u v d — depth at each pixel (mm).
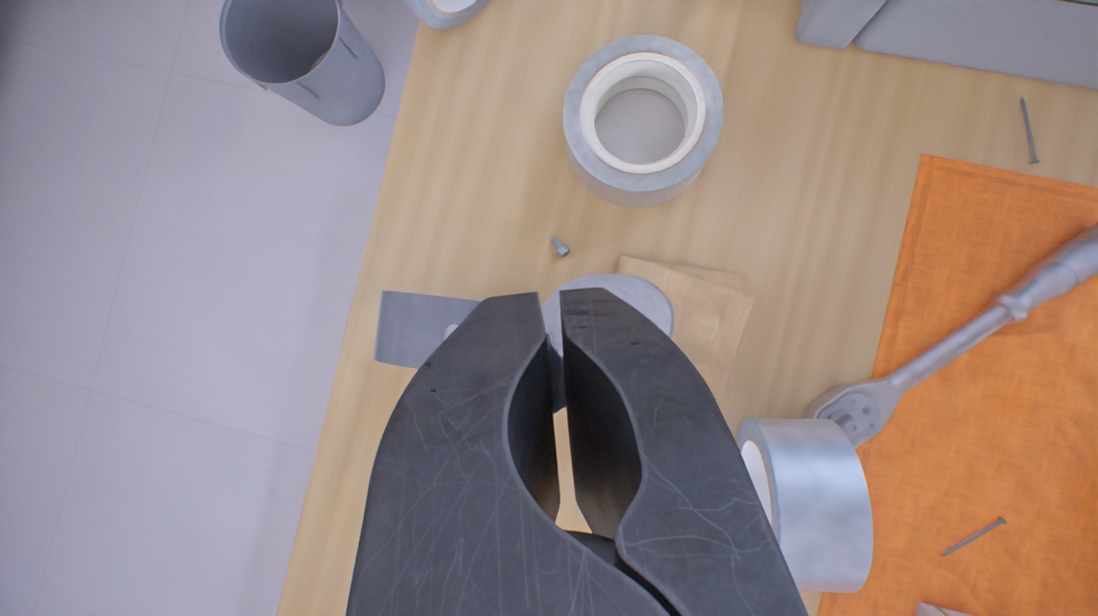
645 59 386
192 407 1295
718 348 412
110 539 1300
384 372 447
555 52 444
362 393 448
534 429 128
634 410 101
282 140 1302
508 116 446
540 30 446
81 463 1317
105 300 1330
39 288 1350
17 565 1322
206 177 1318
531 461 130
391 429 102
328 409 450
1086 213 397
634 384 107
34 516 1323
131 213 1334
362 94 1194
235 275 1299
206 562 1273
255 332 1287
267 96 1311
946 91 412
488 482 91
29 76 1380
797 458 323
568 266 435
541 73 445
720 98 379
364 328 450
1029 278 383
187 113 1331
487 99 448
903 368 389
